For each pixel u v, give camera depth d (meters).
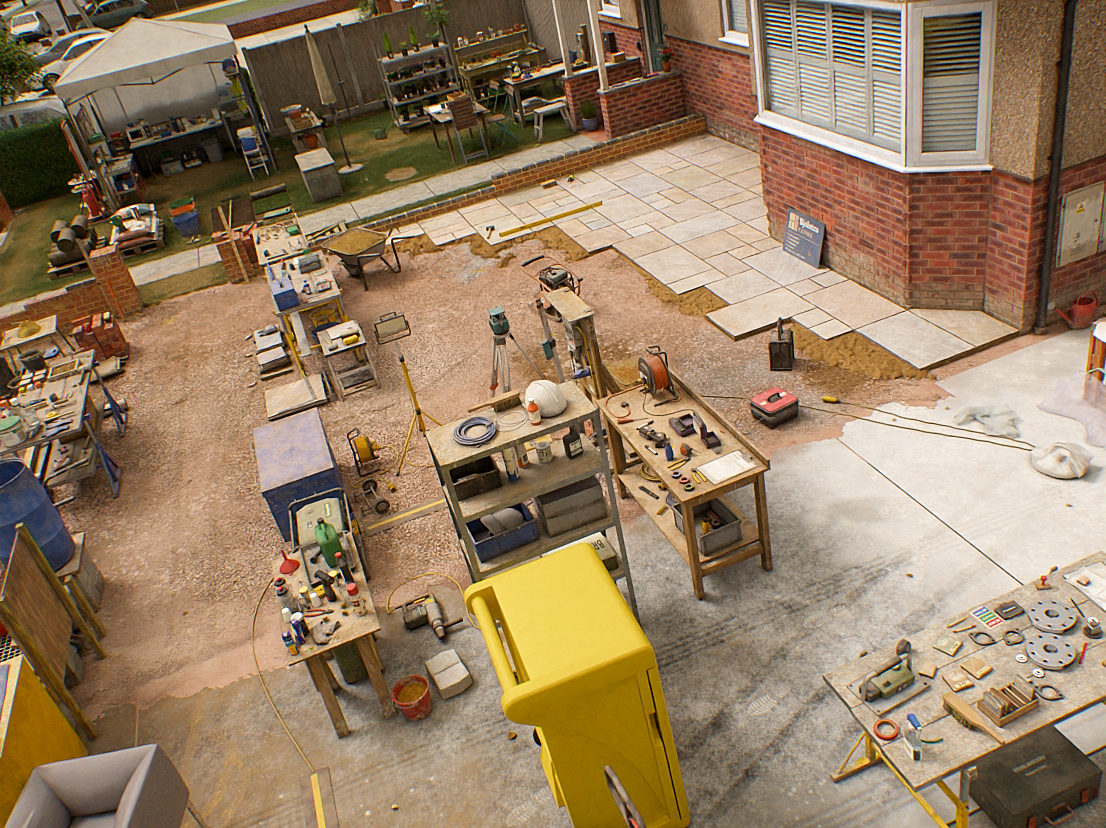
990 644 4.348
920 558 5.984
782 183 9.922
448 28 20.355
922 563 5.944
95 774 4.853
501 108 18.352
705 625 5.853
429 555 6.971
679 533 6.267
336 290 9.695
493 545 5.336
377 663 5.621
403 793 5.224
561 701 4.027
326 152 15.747
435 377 9.353
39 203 19.083
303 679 6.130
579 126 15.923
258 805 5.345
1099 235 7.734
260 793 5.414
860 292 9.033
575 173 13.853
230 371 10.418
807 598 5.880
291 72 19.689
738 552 6.027
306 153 15.957
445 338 10.080
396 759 5.433
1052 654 4.189
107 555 7.796
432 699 5.769
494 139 16.507
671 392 6.616
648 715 4.240
